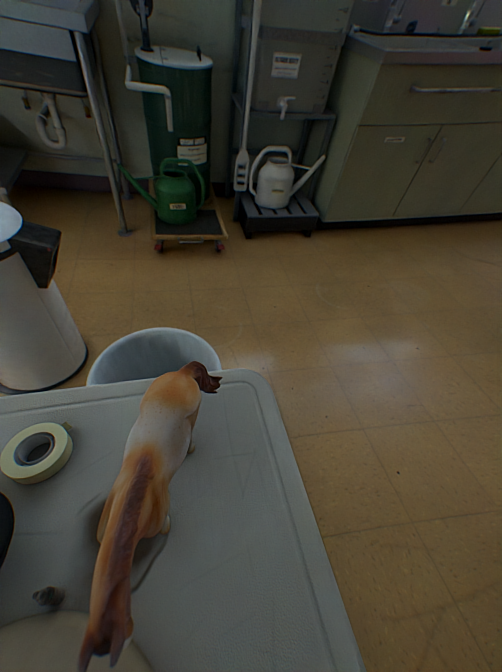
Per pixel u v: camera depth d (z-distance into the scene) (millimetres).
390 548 962
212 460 344
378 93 1643
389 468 1118
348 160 1848
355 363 1430
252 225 2010
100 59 1776
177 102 1646
